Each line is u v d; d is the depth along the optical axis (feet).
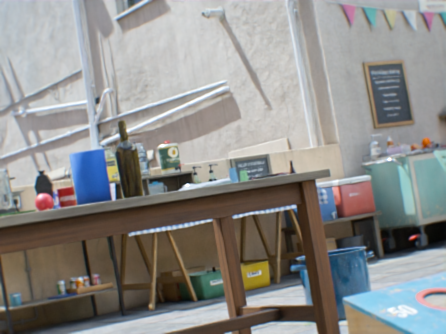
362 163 31.769
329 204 29.481
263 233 29.205
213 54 36.953
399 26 33.613
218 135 37.333
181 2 38.349
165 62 39.862
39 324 25.897
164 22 39.568
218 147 37.430
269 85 34.340
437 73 34.274
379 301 9.402
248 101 35.466
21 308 25.701
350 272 17.426
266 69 34.370
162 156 27.481
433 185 30.603
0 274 23.542
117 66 43.192
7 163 55.127
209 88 37.430
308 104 32.339
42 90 49.969
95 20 44.417
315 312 13.824
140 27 41.176
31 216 11.553
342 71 32.084
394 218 30.906
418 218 30.144
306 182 13.765
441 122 34.095
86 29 45.254
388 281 22.764
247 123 35.682
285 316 14.506
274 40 33.798
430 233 33.245
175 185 28.254
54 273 26.290
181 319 22.047
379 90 32.756
